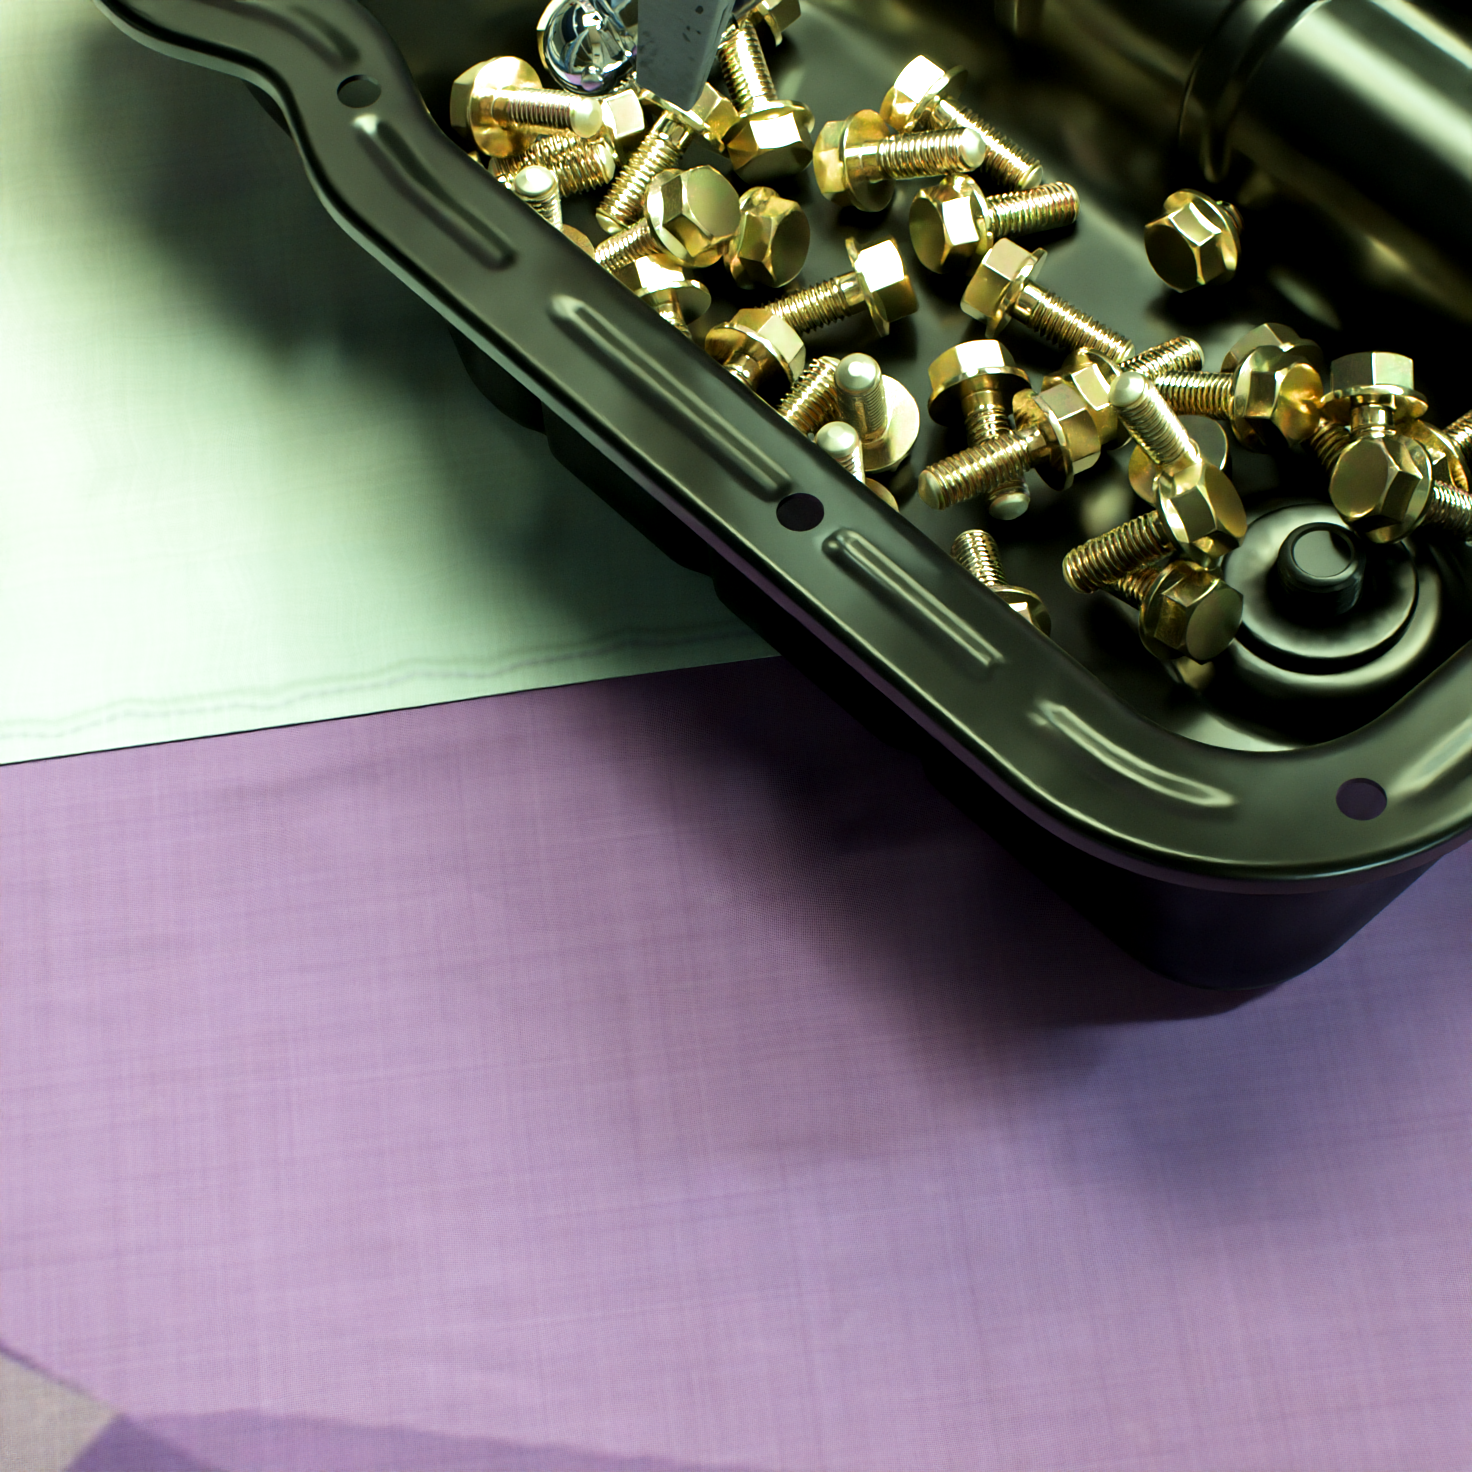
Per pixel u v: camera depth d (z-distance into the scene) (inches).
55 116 30.83
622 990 26.62
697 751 27.59
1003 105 30.23
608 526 28.58
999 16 29.72
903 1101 26.10
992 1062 26.23
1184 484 26.84
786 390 28.63
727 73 30.02
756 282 29.32
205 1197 25.93
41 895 27.18
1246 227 29.12
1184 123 28.74
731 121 29.58
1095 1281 25.38
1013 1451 24.79
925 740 26.59
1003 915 26.81
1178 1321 25.21
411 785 27.53
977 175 30.07
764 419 25.19
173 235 30.15
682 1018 26.49
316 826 27.39
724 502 24.86
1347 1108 25.95
